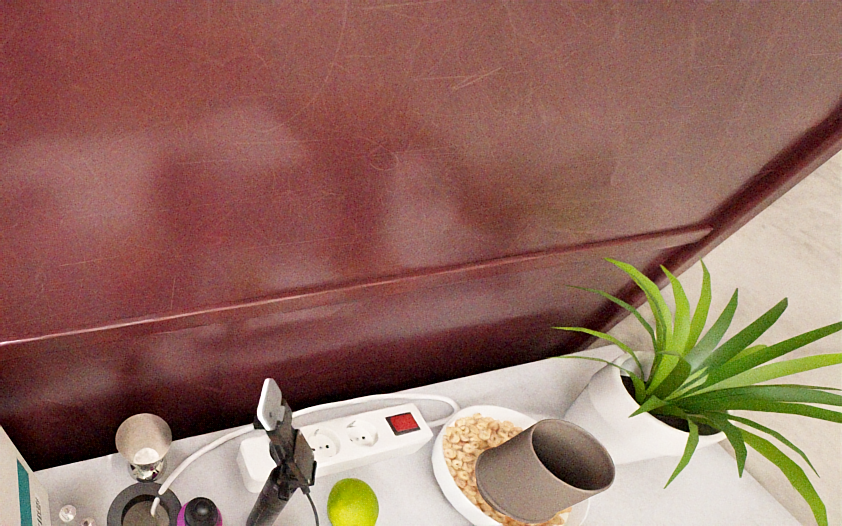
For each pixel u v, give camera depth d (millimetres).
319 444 553
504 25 291
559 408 635
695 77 369
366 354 617
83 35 236
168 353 491
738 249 582
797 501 572
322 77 287
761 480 602
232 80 274
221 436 580
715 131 430
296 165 337
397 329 583
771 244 553
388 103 315
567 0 289
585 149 404
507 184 414
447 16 277
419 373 720
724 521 548
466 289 547
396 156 354
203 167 317
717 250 602
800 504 570
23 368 447
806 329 538
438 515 533
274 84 283
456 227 445
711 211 549
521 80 328
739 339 509
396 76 300
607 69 340
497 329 662
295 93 291
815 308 528
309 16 257
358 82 296
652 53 339
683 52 346
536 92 340
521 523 492
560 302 644
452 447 555
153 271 386
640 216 517
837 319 514
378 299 514
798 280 537
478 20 284
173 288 410
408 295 523
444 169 379
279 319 494
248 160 322
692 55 350
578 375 673
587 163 420
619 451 554
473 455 546
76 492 526
